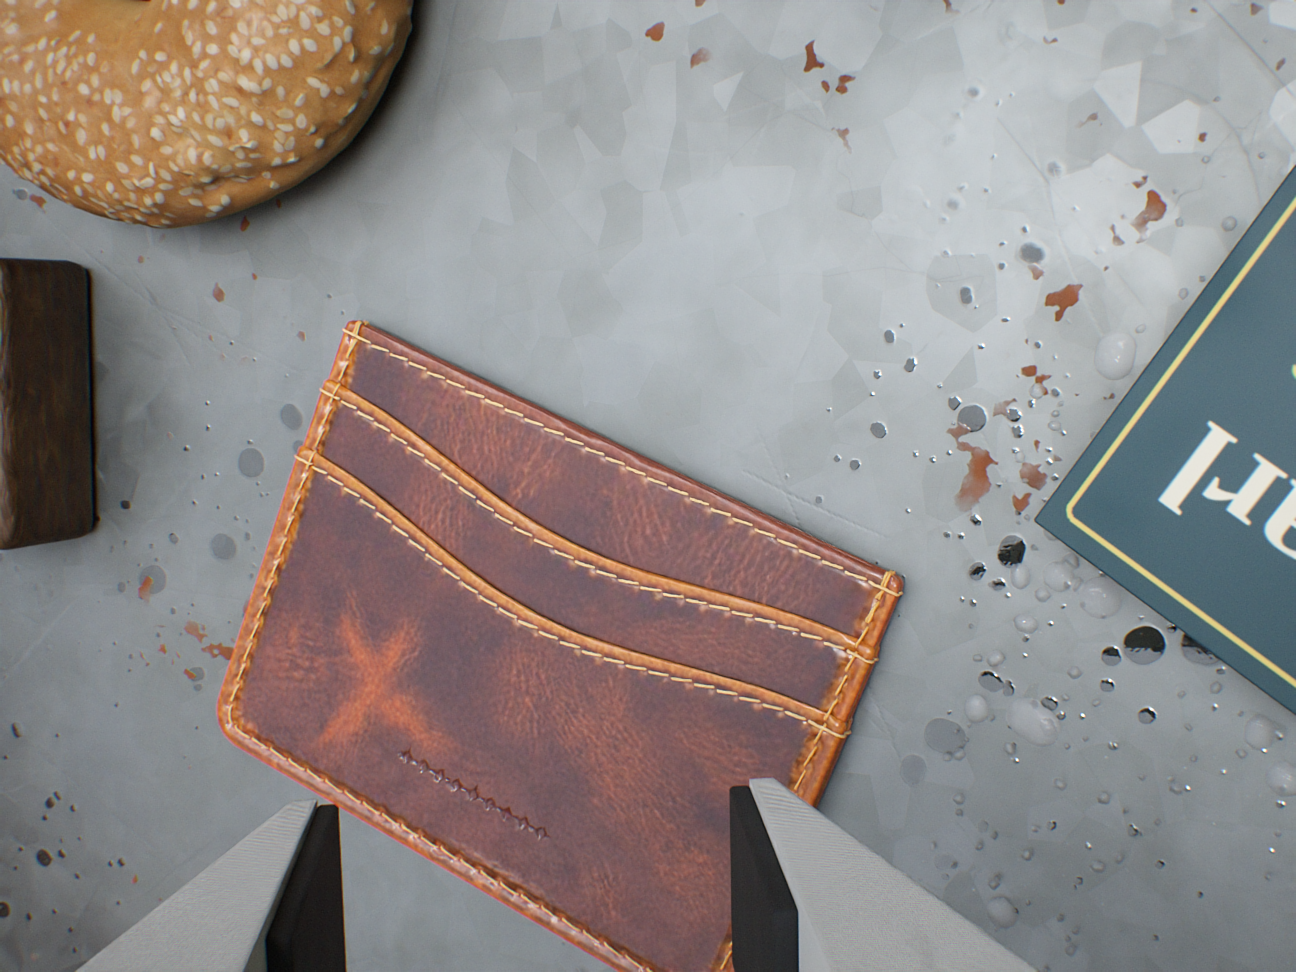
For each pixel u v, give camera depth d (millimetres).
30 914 315
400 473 271
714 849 256
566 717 262
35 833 313
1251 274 203
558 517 262
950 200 240
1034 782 243
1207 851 235
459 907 280
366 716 276
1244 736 231
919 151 241
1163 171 229
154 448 296
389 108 273
